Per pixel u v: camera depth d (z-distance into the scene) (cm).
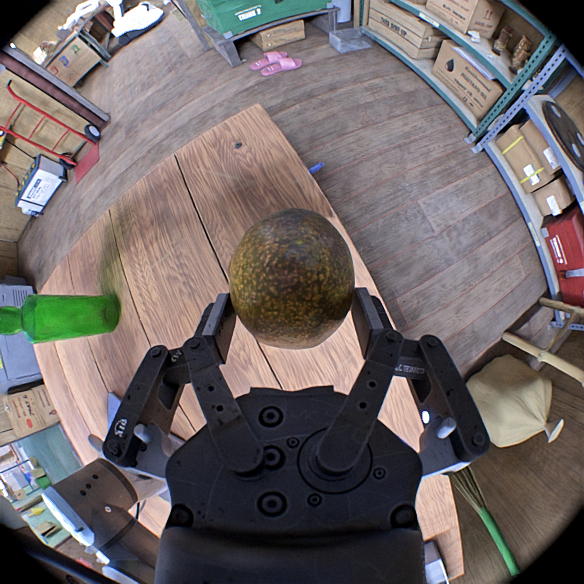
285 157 27.7
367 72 103.7
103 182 130.9
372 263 102.5
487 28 33.3
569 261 60.3
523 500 28.8
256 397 8.0
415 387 9.4
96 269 32.3
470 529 35.7
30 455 171.6
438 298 97.1
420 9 47.9
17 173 101.1
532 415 48.0
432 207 98.2
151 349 9.9
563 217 60.3
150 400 7.9
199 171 29.6
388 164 101.9
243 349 27.9
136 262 30.8
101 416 32.1
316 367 26.5
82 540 8.3
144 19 121.2
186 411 29.0
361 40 104.1
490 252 92.3
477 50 44.2
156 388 8.5
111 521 13.2
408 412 24.5
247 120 28.8
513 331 88.4
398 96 100.8
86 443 33.3
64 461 143.3
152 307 30.1
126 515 15.9
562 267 66.9
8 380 83.5
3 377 78.9
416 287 99.0
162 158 122.1
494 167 91.1
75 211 135.8
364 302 12.0
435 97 96.8
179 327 29.3
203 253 29.0
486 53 43.2
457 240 95.8
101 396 31.9
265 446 6.3
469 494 47.5
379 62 102.4
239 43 119.0
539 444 45.2
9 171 89.2
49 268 140.8
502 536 20.4
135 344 30.5
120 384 31.0
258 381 27.5
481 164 92.8
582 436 24.7
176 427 29.2
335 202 105.6
